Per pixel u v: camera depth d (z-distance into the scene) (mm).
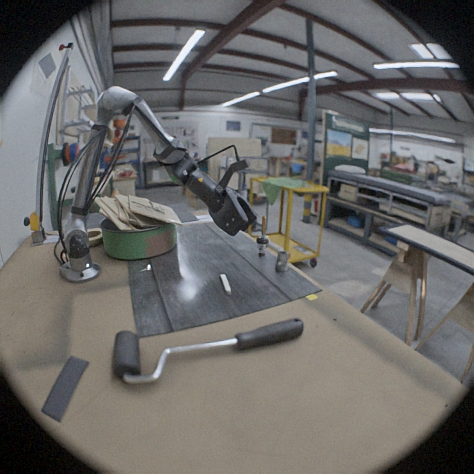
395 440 175
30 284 475
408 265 1325
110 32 3053
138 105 523
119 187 2651
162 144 599
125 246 635
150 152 7328
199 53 4993
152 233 654
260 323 438
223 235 862
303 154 9819
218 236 852
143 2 2355
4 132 523
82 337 352
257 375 321
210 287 547
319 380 304
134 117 6674
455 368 1021
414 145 9369
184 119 7428
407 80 4545
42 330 338
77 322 387
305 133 9539
